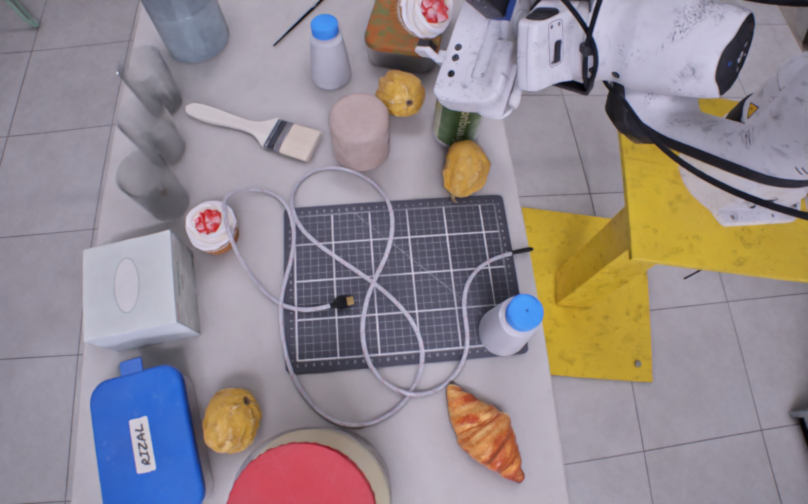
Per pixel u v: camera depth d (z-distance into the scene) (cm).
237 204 63.1
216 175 64.5
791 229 68.3
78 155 146.0
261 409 54.6
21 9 165.6
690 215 68.2
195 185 63.9
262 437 53.5
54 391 121.1
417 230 62.4
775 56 173.8
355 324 58.0
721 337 133.5
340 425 54.4
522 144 152.6
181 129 66.9
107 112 152.0
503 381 56.7
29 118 150.5
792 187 34.3
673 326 134.2
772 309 137.1
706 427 124.6
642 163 70.8
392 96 63.5
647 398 126.9
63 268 133.0
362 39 73.5
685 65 35.2
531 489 52.6
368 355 56.5
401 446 53.8
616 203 146.9
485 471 53.2
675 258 65.7
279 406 54.8
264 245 61.3
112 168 64.4
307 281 59.6
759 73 170.1
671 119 44.7
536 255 138.6
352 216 62.7
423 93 64.9
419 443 54.0
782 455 122.4
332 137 60.8
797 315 136.7
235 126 66.2
